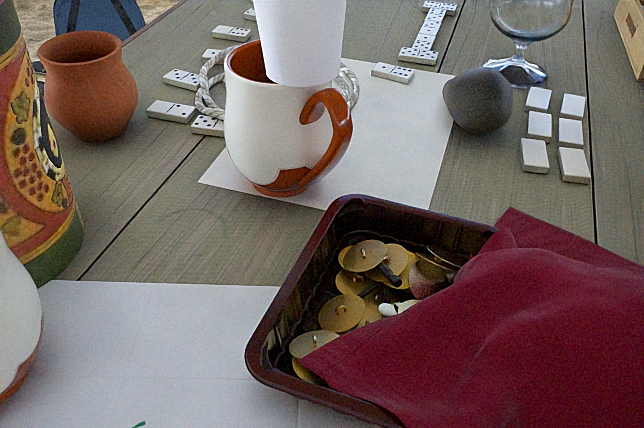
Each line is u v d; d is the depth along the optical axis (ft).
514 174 1.849
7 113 1.209
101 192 1.742
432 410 1.079
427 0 2.994
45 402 1.207
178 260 1.531
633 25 2.516
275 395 1.229
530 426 1.115
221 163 1.865
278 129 1.519
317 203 1.719
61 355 1.296
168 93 2.206
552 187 1.801
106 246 1.569
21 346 1.107
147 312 1.394
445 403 1.096
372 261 1.432
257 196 1.742
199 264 1.522
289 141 1.539
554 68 2.425
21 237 1.345
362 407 1.070
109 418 1.182
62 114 1.813
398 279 1.359
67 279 1.472
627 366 1.071
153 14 9.123
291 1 1.288
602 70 2.421
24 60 1.253
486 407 1.062
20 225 1.330
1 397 1.194
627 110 2.172
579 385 1.098
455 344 1.194
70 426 1.167
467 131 1.968
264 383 1.116
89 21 6.351
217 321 1.377
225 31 2.576
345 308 1.349
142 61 2.406
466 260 1.500
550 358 1.113
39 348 1.202
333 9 1.333
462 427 1.031
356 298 1.373
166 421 1.179
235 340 1.336
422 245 1.529
